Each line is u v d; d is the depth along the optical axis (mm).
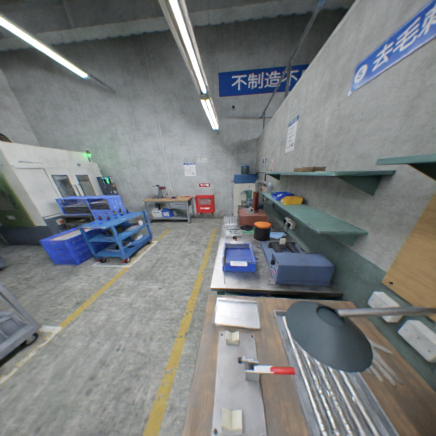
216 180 4017
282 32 2735
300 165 1277
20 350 1160
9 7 2261
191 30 833
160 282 1848
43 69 3280
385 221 569
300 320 273
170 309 1474
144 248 2723
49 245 2144
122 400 885
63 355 1118
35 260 2433
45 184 2674
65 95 3458
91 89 3365
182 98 3294
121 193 4424
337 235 708
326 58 917
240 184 3451
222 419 363
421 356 462
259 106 3240
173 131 3592
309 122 1124
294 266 777
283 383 453
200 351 541
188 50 963
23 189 2420
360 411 388
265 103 3208
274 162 2067
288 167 1551
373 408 398
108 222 2127
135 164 4015
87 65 3184
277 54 2866
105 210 2591
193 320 1356
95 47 3047
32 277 2015
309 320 262
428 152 443
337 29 820
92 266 2222
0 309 1532
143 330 1281
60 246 2134
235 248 1236
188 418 394
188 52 1006
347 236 706
